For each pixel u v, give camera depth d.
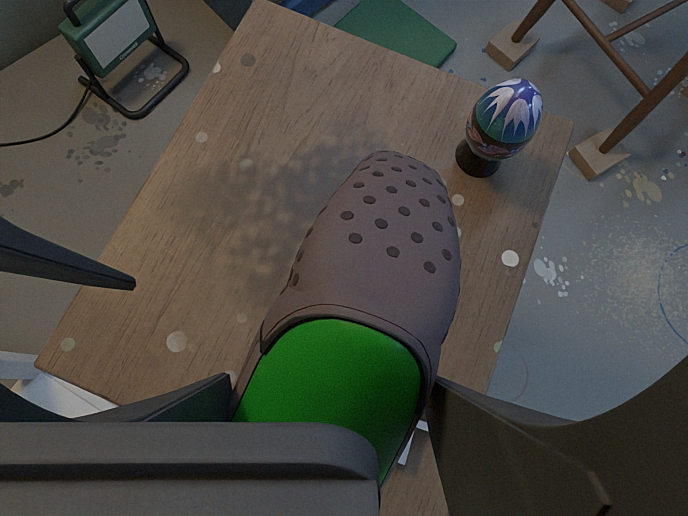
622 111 1.239
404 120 0.465
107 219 1.090
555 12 1.314
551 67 1.265
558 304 1.090
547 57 1.273
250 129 0.454
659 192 1.181
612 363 1.059
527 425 0.082
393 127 0.462
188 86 1.194
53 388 0.780
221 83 0.465
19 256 0.122
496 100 0.366
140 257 0.414
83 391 0.796
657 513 0.052
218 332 0.400
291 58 0.477
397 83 0.476
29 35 1.162
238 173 0.440
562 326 1.076
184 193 0.433
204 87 0.463
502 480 0.090
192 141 0.447
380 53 0.484
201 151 0.445
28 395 0.776
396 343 0.112
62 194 1.101
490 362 0.405
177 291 0.408
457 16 1.295
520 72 1.256
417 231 0.134
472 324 0.413
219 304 0.407
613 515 0.059
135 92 1.182
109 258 0.413
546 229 1.139
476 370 0.403
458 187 0.448
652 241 1.144
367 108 0.466
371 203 0.137
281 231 0.427
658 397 0.051
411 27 1.235
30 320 1.021
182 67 1.190
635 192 1.177
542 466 0.075
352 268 0.122
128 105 1.171
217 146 0.447
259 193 0.436
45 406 0.773
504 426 0.089
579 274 1.112
